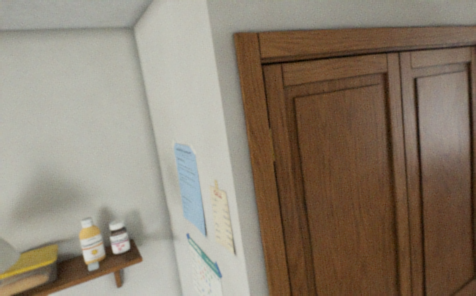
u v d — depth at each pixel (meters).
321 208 0.821
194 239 1.051
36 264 0.974
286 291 0.754
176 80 0.891
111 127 1.218
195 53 0.726
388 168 0.957
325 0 0.775
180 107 0.909
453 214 1.152
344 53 0.817
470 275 1.265
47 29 1.087
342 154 0.847
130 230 1.279
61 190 1.149
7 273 0.940
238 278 0.762
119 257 1.131
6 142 1.057
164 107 1.066
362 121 0.876
